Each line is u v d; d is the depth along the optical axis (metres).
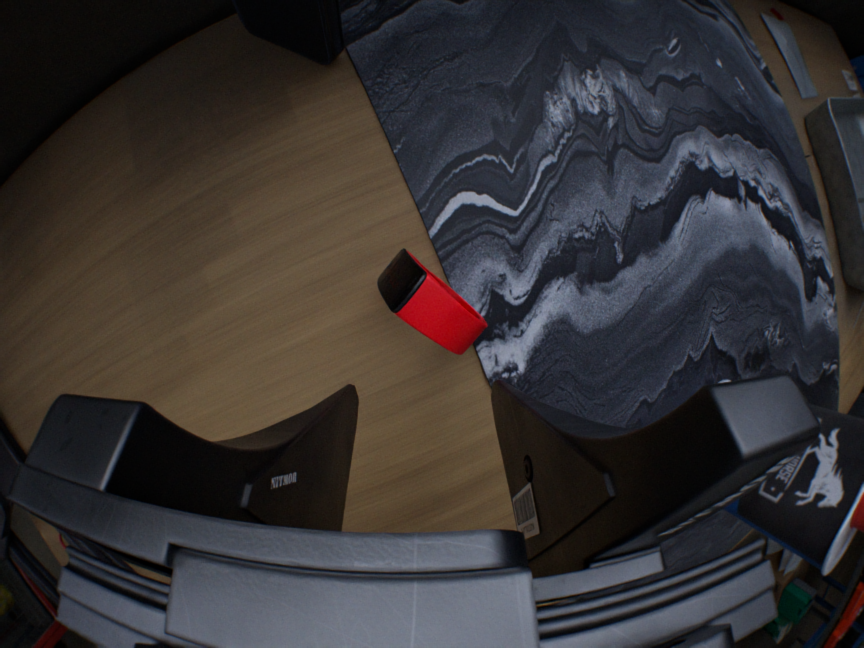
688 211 0.238
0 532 0.149
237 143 0.198
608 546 0.054
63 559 0.195
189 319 0.203
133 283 0.195
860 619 2.155
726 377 0.257
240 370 0.210
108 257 0.190
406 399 0.224
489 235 0.220
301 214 0.207
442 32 0.204
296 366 0.214
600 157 0.225
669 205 0.235
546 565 0.085
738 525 0.283
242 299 0.207
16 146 0.158
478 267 0.220
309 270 0.211
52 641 0.650
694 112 0.234
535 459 0.094
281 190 0.204
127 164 0.186
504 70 0.212
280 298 0.210
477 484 0.235
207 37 0.184
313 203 0.208
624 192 0.229
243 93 0.194
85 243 0.186
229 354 0.208
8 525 0.158
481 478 0.235
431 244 0.219
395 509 0.230
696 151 0.236
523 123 0.217
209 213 0.199
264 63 0.194
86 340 0.192
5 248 0.170
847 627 0.663
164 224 0.195
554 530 0.078
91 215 0.185
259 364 0.211
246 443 0.069
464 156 0.214
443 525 0.235
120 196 0.188
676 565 0.272
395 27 0.200
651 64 0.226
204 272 0.202
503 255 0.222
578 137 0.222
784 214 0.258
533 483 0.095
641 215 0.233
